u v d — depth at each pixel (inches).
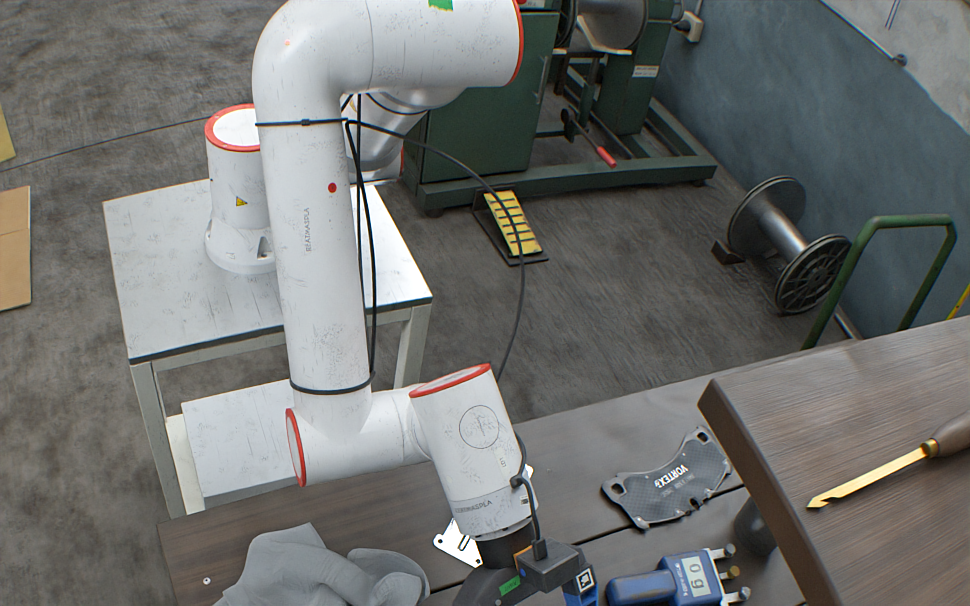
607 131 105.44
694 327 86.40
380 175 41.09
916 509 12.14
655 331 85.80
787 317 88.24
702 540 37.62
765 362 43.35
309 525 37.91
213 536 37.72
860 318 86.65
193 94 107.87
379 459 31.69
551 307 86.94
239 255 43.89
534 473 39.36
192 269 45.11
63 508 74.75
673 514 37.96
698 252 92.95
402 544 37.53
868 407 13.23
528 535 29.07
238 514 38.25
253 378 81.71
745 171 98.73
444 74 24.84
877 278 80.95
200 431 63.38
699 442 40.04
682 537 37.70
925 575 11.49
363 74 24.28
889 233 75.88
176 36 117.88
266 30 23.96
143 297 44.11
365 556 36.41
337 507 38.43
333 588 34.54
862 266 82.94
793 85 81.27
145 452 77.60
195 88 108.74
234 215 41.91
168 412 79.79
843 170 79.49
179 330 42.88
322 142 25.46
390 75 24.53
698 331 86.13
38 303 87.31
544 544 27.15
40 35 121.28
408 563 35.92
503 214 90.46
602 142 103.83
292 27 23.18
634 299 88.11
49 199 96.43
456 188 90.26
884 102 67.12
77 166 99.73
